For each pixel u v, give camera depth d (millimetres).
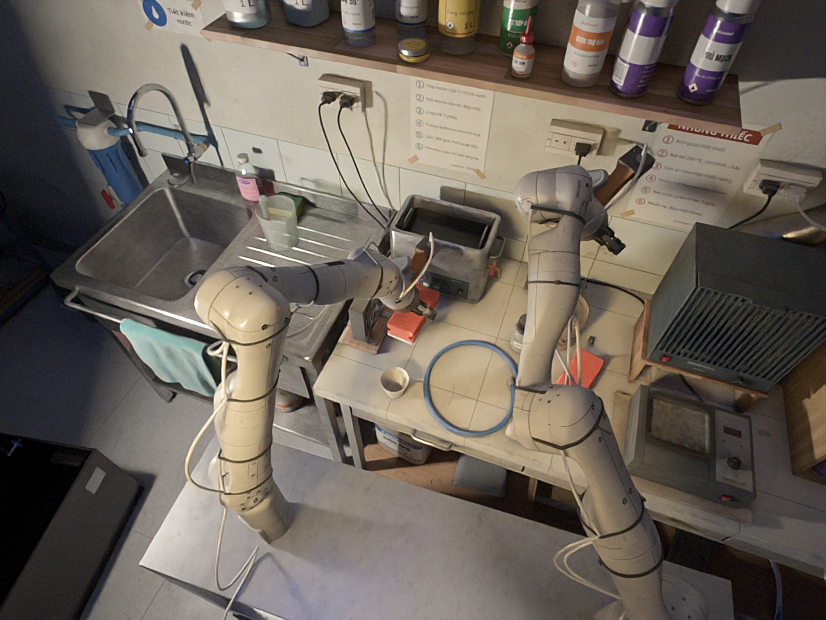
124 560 1736
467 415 1217
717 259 1026
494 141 1279
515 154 1285
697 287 989
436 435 1221
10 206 2471
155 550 1111
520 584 1073
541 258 677
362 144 1432
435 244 1110
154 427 2045
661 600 719
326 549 1115
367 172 1501
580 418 611
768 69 961
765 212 1170
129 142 1784
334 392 1255
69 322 2377
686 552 1586
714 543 1623
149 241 1748
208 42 1358
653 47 850
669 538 1632
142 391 2149
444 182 1429
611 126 1146
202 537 1129
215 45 1357
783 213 1157
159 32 1389
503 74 978
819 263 1020
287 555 1107
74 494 1532
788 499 1096
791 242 1097
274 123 1488
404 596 1058
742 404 1204
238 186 1732
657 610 721
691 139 1105
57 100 1751
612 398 1248
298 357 1298
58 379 2183
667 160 1158
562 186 675
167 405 2108
